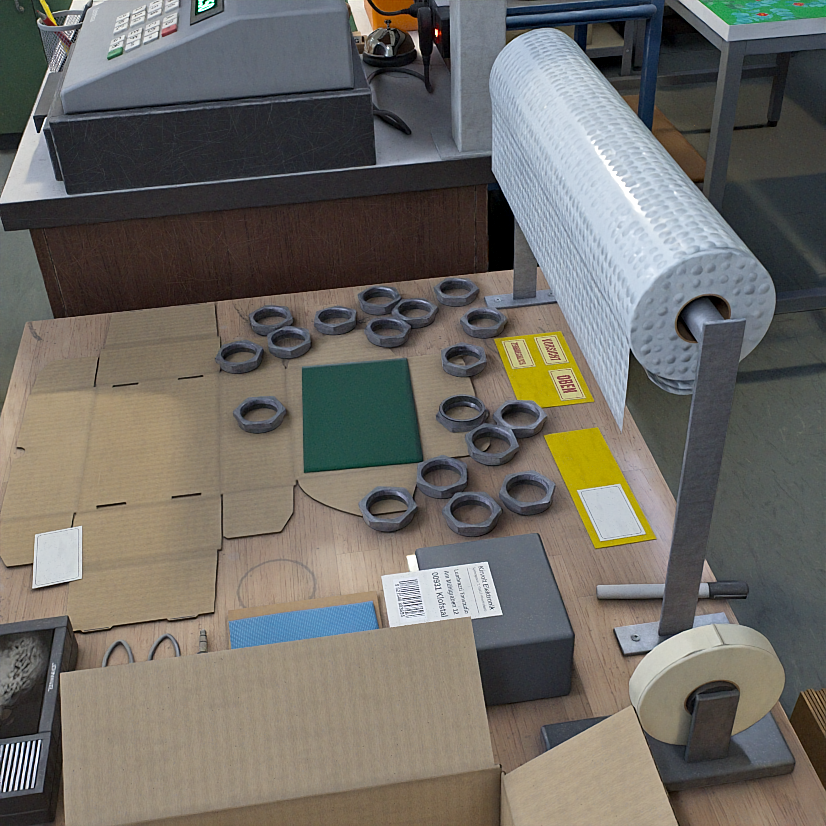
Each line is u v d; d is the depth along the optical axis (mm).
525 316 1349
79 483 1116
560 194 921
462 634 673
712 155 2221
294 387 1239
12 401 1243
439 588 879
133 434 1179
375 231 1429
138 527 1059
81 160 1308
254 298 1409
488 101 1345
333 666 662
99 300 1429
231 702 652
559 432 1159
